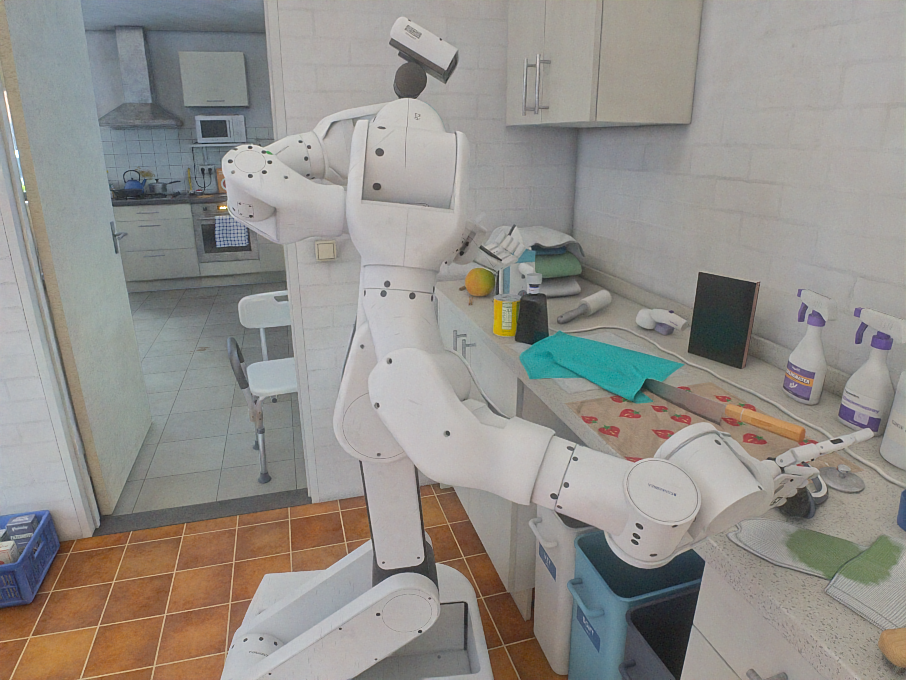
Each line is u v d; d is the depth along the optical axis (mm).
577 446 601
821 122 1159
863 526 761
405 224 628
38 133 1823
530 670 1563
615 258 1982
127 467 2467
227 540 2084
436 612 1080
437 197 663
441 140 657
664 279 1729
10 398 1852
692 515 534
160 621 1712
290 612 1229
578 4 1449
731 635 756
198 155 5835
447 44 796
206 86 5356
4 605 1725
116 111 5195
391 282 633
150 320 4691
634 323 1644
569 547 1385
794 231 1255
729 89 1396
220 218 5469
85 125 2297
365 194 656
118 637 1648
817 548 715
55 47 2009
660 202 1711
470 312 1749
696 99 1514
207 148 5840
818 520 776
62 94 2058
